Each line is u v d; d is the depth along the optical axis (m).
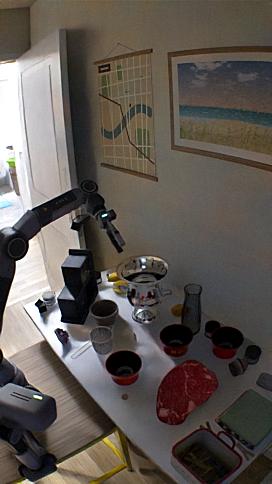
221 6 0.681
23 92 1.784
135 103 1.170
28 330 2.234
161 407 0.827
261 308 1.007
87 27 1.222
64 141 1.428
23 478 0.693
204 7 0.728
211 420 0.778
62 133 1.420
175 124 1.022
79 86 1.462
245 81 0.737
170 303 1.316
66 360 1.036
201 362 1.002
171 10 0.828
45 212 0.812
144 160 1.255
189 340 1.042
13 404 0.344
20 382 0.872
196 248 1.189
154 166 1.219
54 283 2.470
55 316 1.262
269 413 0.722
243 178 0.903
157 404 0.839
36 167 1.934
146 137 1.194
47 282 2.835
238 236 0.999
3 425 0.327
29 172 2.105
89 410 0.969
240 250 1.011
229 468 0.609
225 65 0.764
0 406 0.340
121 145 1.346
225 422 0.719
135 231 1.496
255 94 0.731
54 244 2.099
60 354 1.063
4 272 0.761
